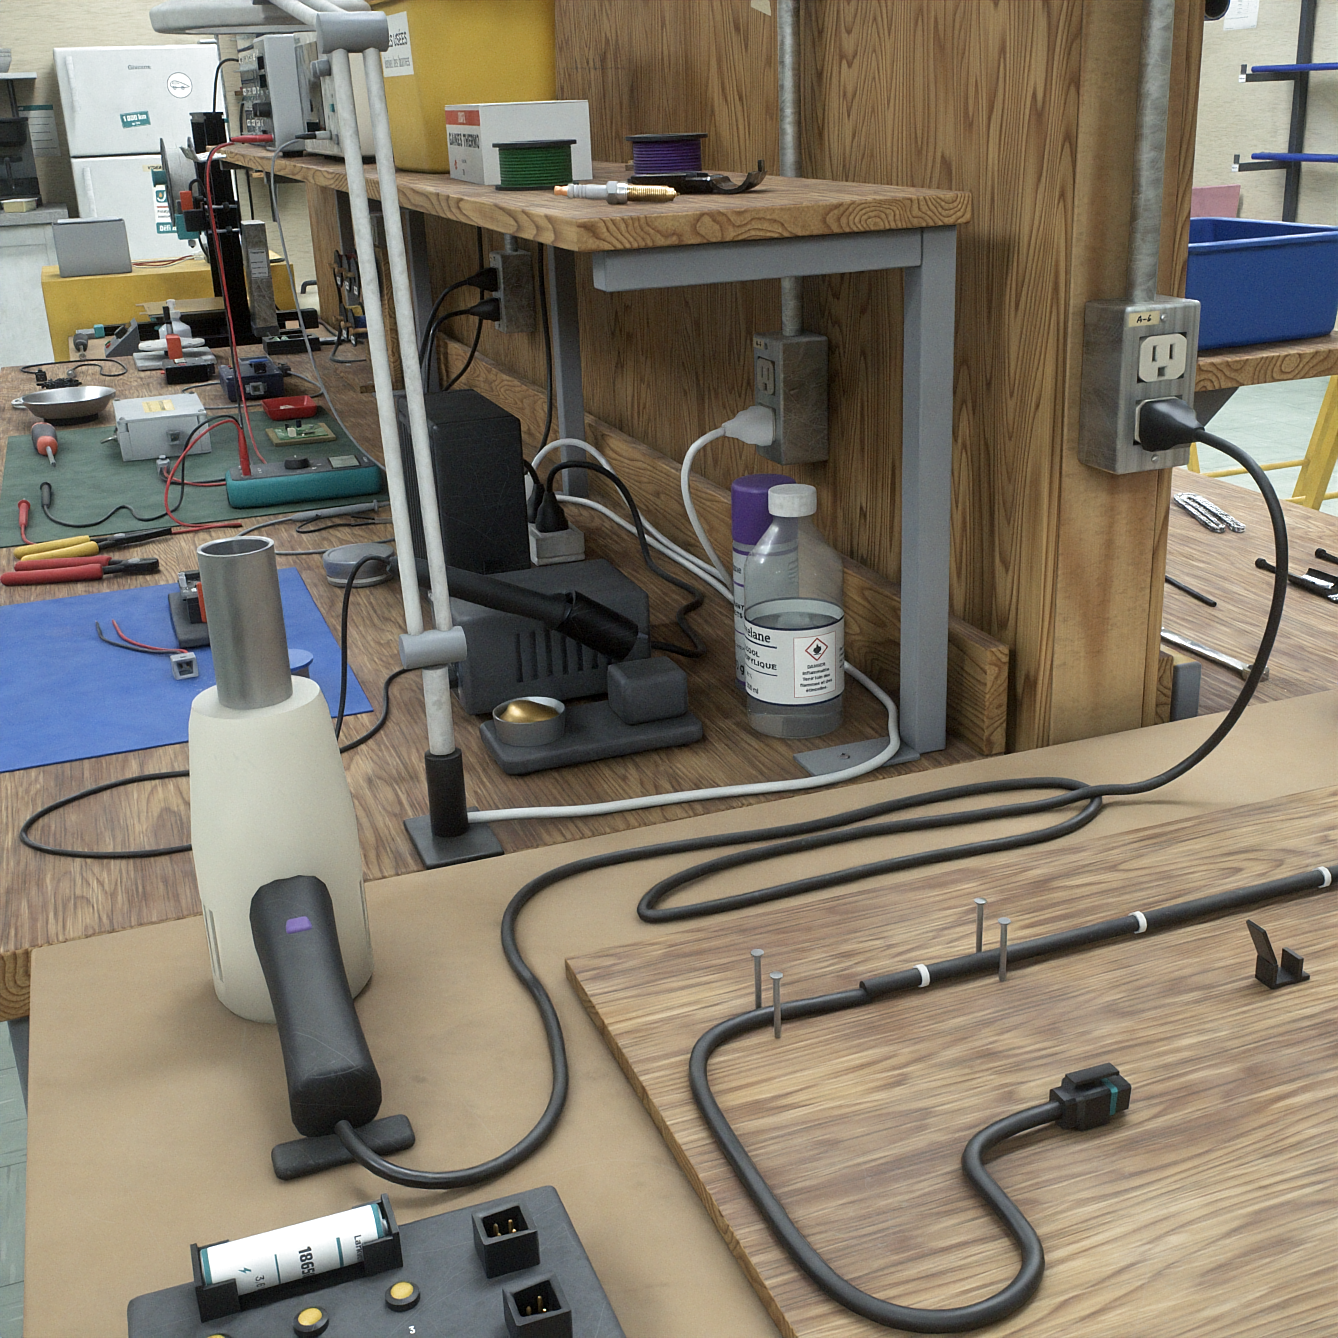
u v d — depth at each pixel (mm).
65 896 958
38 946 904
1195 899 816
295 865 751
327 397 1897
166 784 1112
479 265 2287
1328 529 1715
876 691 1212
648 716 1137
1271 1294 566
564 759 1104
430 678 968
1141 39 934
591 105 1765
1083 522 1046
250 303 3381
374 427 2301
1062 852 893
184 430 2147
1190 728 1085
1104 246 987
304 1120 672
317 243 3882
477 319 2433
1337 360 1104
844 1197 624
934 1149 650
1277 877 856
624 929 854
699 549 1578
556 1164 669
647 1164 667
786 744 1136
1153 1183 625
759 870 913
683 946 812
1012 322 1034
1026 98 980
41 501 1932
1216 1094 677
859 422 1265
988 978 772
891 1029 733
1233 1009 738
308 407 2374
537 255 2064
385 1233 573
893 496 1229
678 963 796
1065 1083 661
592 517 1765
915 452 1040
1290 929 804
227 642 732
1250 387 6407
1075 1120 655
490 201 1073
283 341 3005
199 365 2734
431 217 2627
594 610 1108
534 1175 663
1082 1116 653
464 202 1135
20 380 2836
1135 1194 619
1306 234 1098
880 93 1150
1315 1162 633
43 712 1249
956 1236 601
